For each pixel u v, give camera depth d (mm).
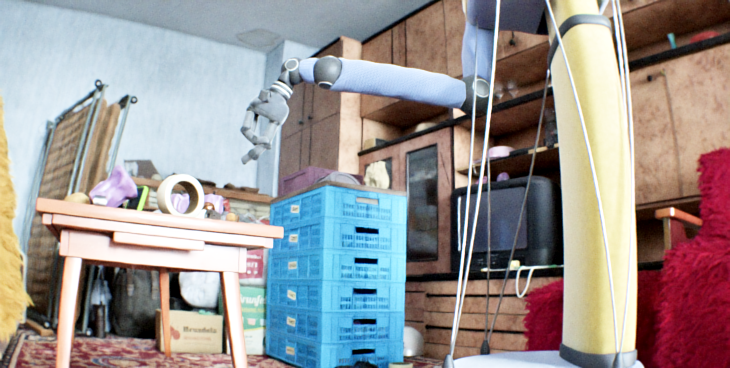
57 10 3509
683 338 1032
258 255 2501
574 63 1068
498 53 2592
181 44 4217
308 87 3964
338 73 1288
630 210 956
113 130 2540
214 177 4265
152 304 2618
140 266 2005
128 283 2530
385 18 4046
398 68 1323
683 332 1044
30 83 3337
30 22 3348
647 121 1822
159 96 4044
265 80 4663
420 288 2875
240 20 4078
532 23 1326
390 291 2095
